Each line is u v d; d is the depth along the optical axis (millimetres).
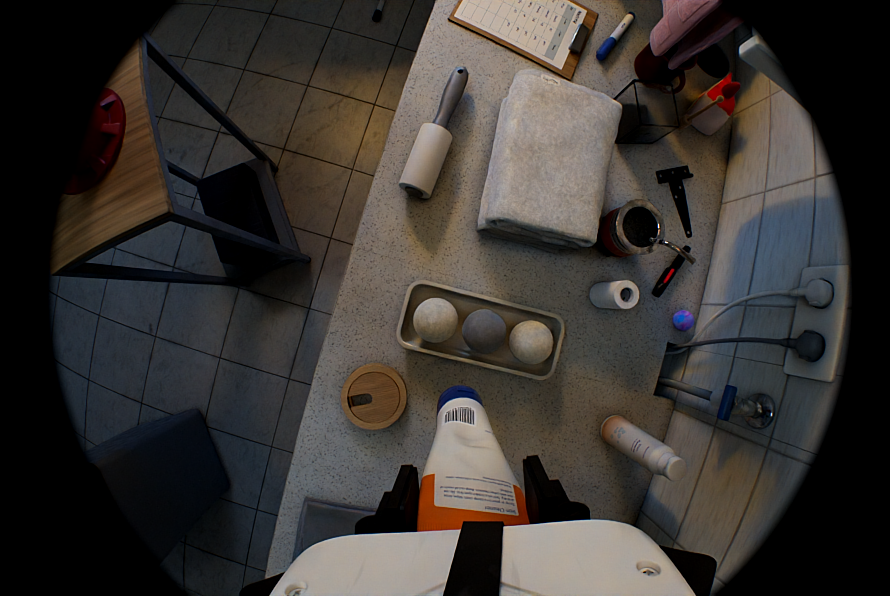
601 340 592
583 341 588
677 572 68
